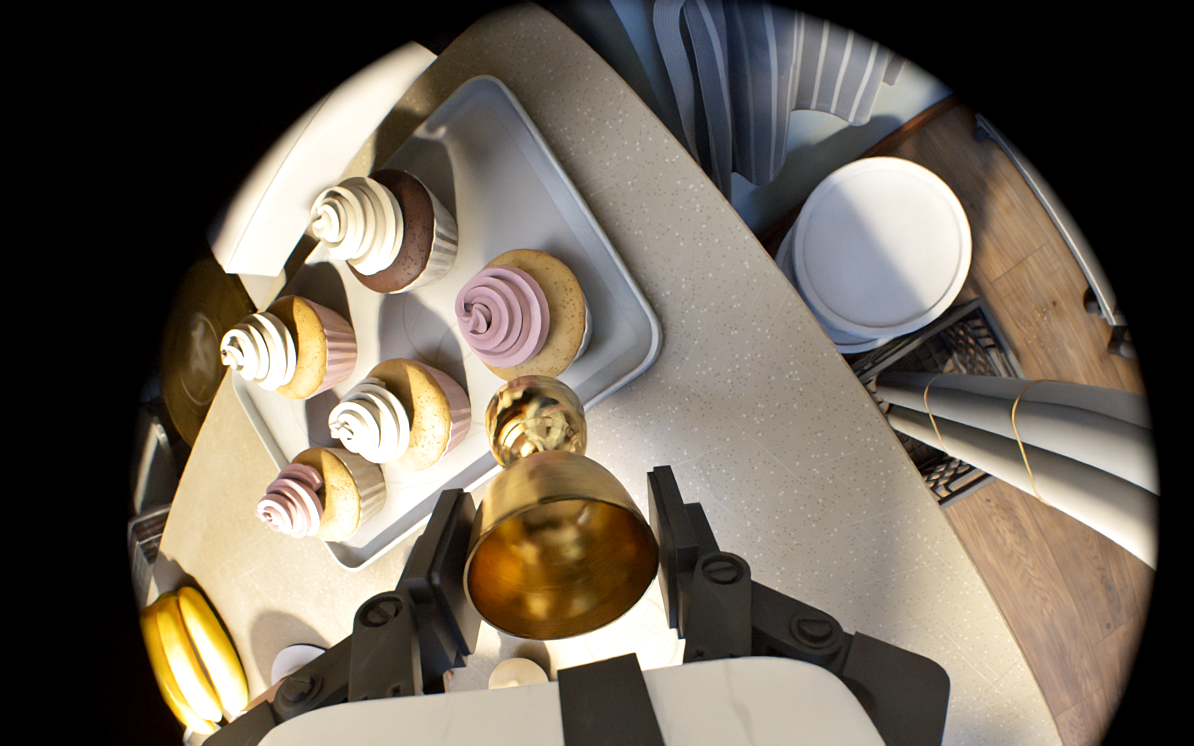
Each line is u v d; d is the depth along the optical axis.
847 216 0.558
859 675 0.082
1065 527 0.991
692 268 0.230
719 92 0.278
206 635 0.405
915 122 0.767
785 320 0.226
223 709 0.498
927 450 1.029
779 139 0.399
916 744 0.070
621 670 0.069
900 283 0.566
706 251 0.226
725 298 0.230
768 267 0.221
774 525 0.258
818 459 0.242
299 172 0.280
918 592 0.249
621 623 0.303
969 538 1.060
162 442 0.669
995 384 0.490
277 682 0.400
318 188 0.306
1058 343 0.887
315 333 0.248
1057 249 0.828
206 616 0.413
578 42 0.206
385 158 0.248
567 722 0.060
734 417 0.246
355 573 0.351
